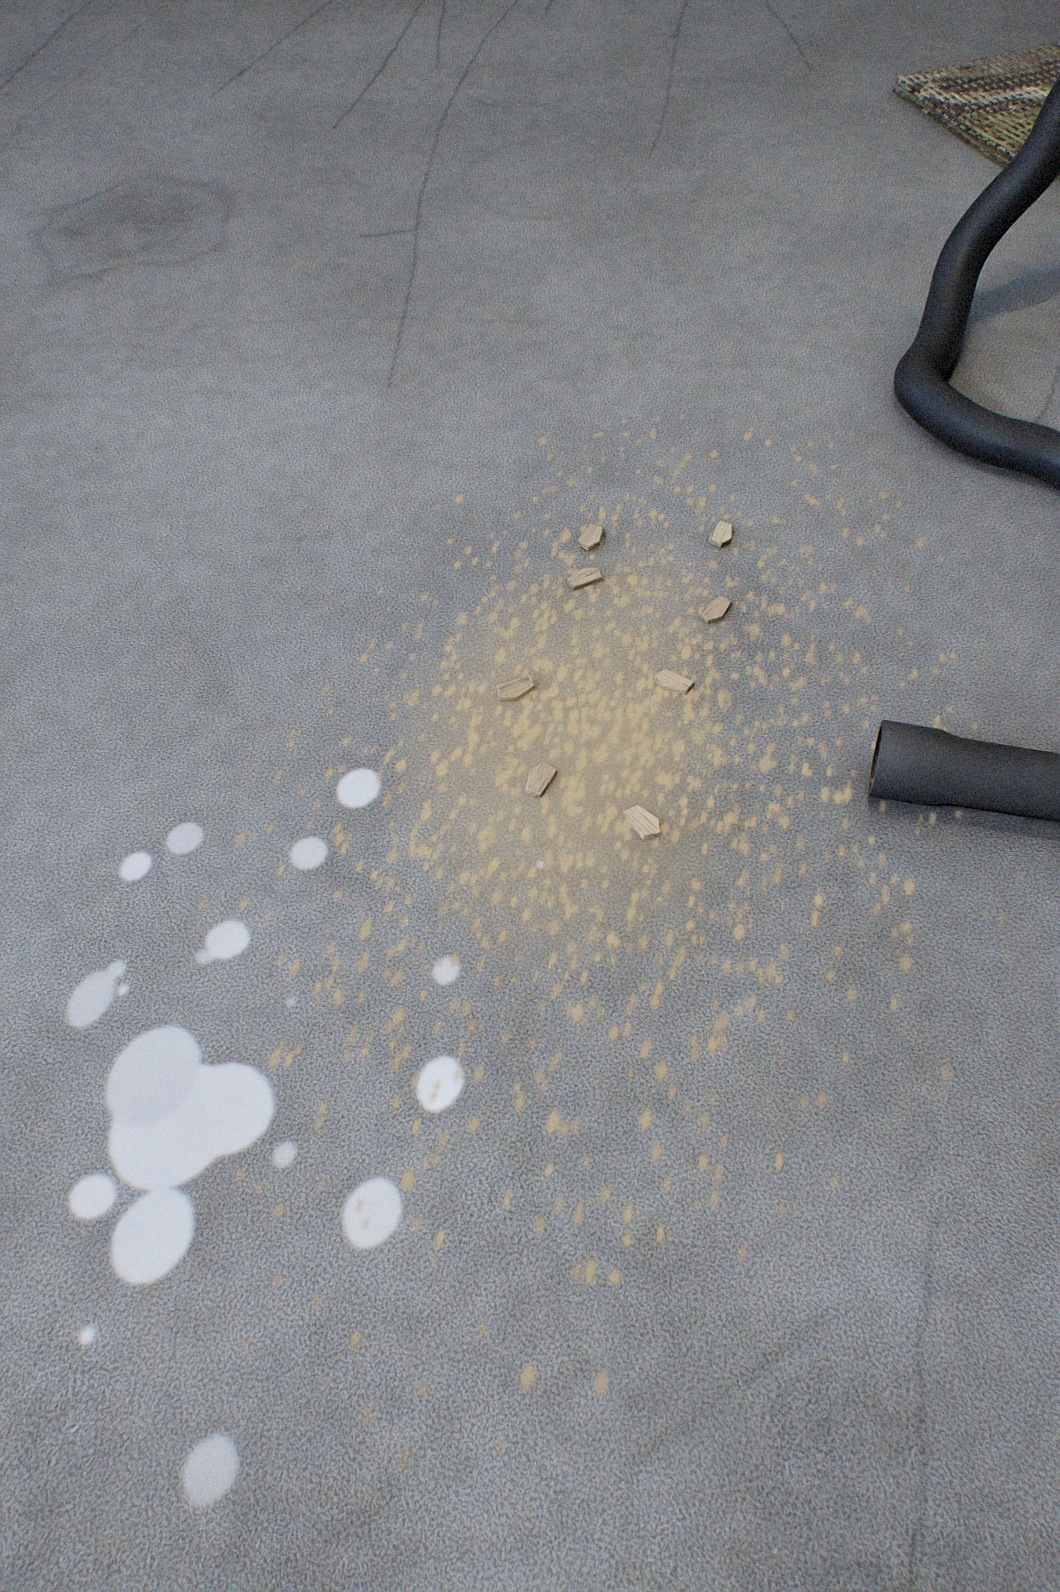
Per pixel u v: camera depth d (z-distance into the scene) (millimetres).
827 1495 499
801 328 1020
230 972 655
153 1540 494
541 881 686
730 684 775
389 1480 506
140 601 835
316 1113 605
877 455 914
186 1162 590
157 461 930
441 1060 620
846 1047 620
